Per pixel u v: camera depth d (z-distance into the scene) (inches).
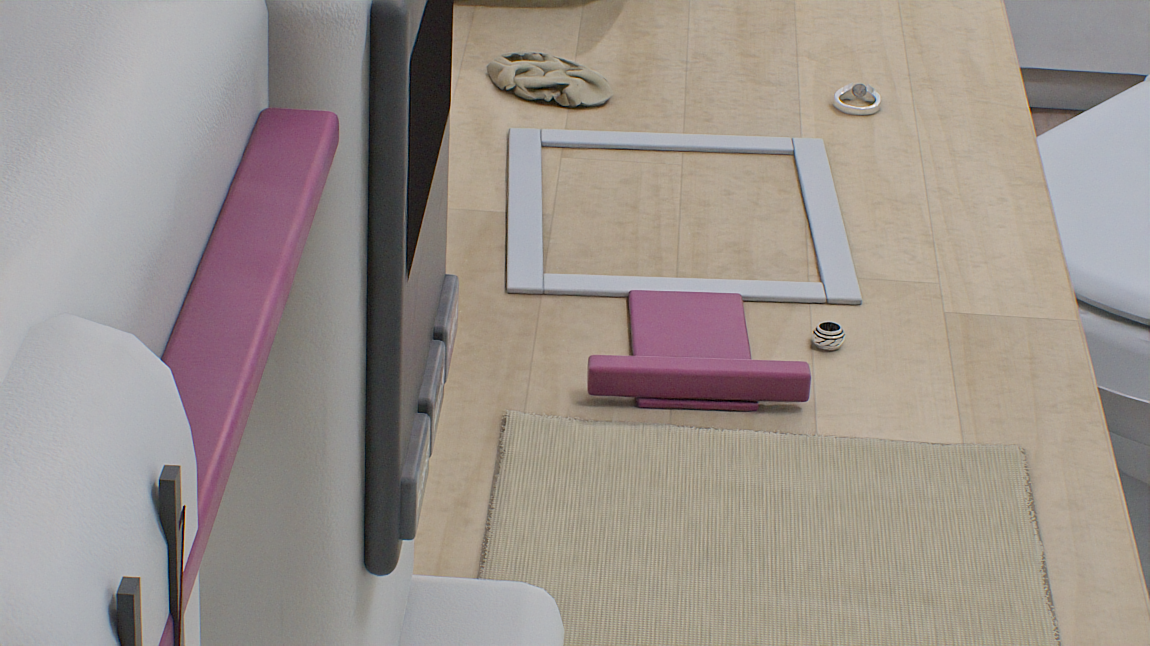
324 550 23.36
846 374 40.32
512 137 47.25
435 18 23.90
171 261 17.57
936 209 45.66
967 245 44.46
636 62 50.91
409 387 23.84
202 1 19.68
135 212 16.85
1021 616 34.68
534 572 35.08
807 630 34.19
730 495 37.04
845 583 35.20
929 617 34.58
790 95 49.81
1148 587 88.49
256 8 20.75
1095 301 80.18
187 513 15.18
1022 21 140.03
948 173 47.00
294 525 23.18
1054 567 35.81
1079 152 88.41
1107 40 140.25
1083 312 80.64
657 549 35.73
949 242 44.53
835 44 52.18
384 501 23.46
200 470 16.08
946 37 52.77
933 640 34.12
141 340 16.71
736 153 47.36
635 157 47.02
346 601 23.78
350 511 23.40
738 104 49.32
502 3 53.34
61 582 13.22
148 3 19.12
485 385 39.53
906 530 36.43
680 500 36.86
